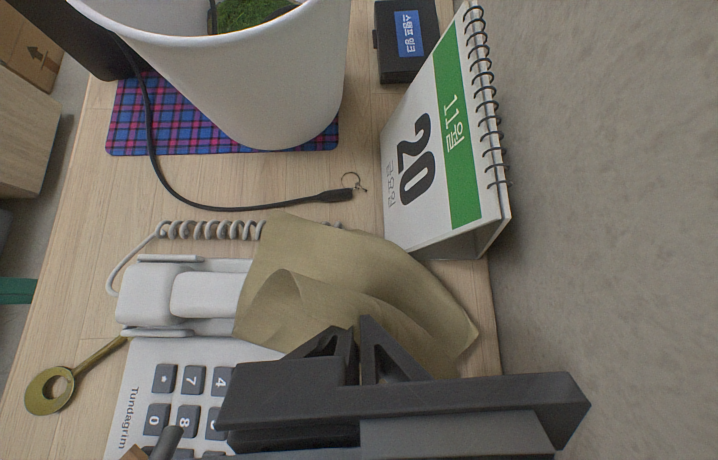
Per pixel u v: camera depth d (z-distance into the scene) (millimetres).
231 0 244
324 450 68
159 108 294
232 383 77
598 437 146
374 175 275
